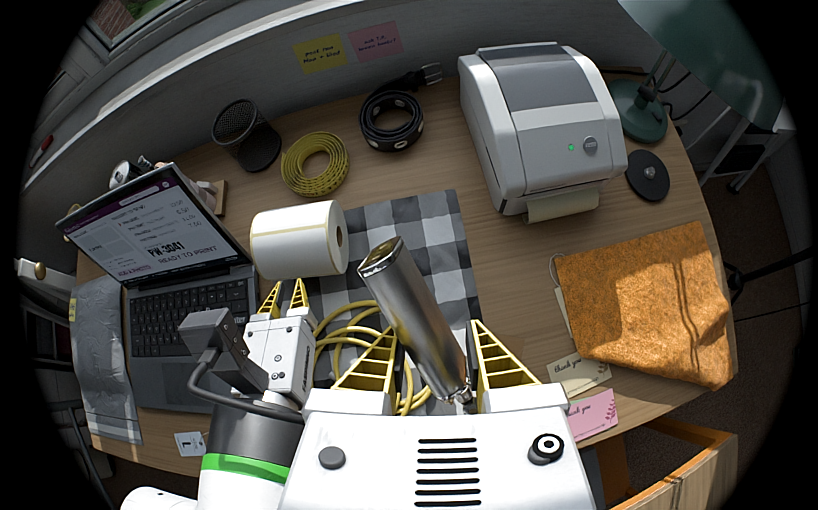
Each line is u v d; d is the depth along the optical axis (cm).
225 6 44.2
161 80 41.5
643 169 48.3
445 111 54.5
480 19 48.9
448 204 50.5
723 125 85.1
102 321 47.8
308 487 6.2
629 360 40.8
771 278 105.5
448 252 48.8
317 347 46.6
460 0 44.6
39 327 89.8
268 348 31.7
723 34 8.5
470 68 40.8
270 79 53.8
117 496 107.2
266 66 50.5
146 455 44.7
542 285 46.7
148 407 45.5
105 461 107.0
